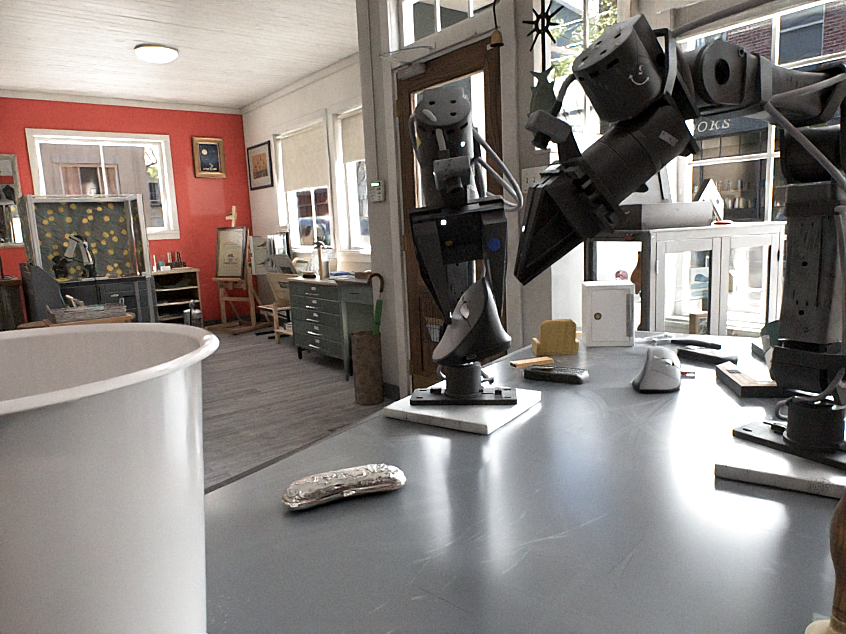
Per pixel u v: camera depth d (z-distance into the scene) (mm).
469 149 658
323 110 6015
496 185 3123
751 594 531
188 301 6918
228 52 5243
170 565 375
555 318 2954
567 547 621
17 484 294
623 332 1544
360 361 4014
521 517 687
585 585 555
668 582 554
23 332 502
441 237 652
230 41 4941
